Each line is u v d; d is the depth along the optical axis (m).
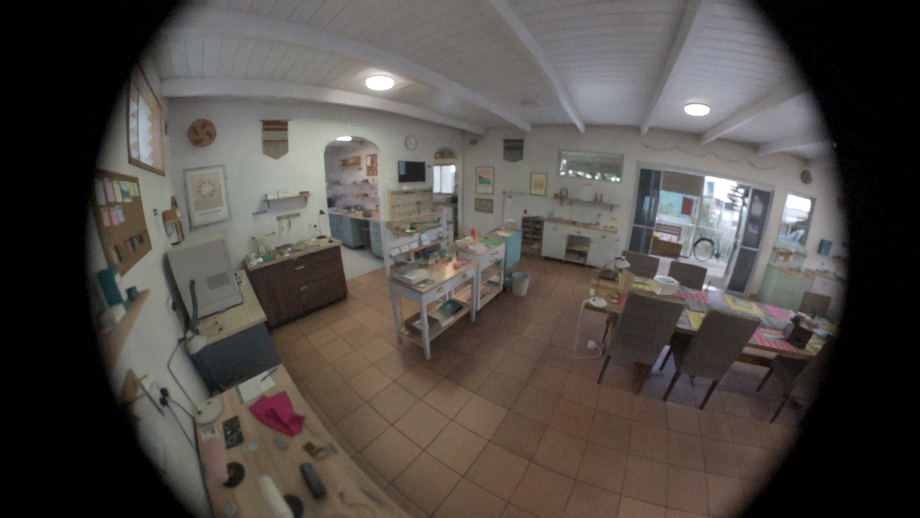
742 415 1.026
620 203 4.141
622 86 2.032
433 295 2.093
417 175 4.646
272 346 1.376
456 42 1.583
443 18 1.234
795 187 1.889
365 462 1.144
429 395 1.776
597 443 1.255
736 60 0.834
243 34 0.752
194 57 0.823
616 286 2.098
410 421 1.515
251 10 0.697
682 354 1.423
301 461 0.577
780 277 2.143
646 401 1.511
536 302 3.300
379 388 1.799
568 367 2.054
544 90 2.611
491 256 2.920
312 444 0.658
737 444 0.831
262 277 2.162
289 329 2.412
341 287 3.136
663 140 3.321
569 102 2.686
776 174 2.104
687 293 1.840
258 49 1.111
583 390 1.759
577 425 1.433
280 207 2.645
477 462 1.217
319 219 3.189
